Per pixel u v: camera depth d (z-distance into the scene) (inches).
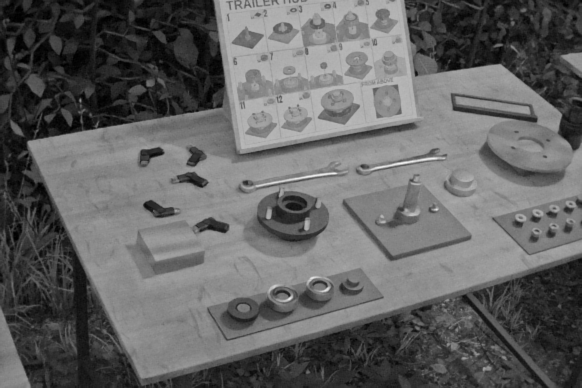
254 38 74.94
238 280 63.52
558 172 78.99
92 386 84.74
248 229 68.09
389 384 97.35
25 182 103.95
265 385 96.18
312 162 75.94
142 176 71.84
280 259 65.79
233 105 74.43
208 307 60.83
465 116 84.74
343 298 63.00
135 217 67.71
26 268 102.76
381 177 75.32
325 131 78.10
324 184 73.66
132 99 103.58
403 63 81.16
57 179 70.30
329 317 61.58
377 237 68.24
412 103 81.73
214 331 59.34
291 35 76.36
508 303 108.89
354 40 78.94
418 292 64.55
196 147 75.15
